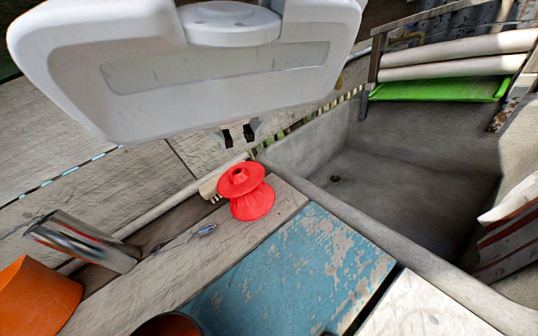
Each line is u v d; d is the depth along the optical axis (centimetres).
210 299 19.2
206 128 11.8
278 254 21.2
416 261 15.6
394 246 17.4
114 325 19.9
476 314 11.7
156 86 7.4
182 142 37.9
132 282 25.0
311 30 7.7
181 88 7.8
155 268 26.0
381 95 50.3
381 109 54.8
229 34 5.6
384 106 53.4
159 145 35.3
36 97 21.9
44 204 27.6
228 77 8.4
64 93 5.4
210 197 33.5
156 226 35.8
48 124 23.9
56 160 26.3
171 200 38.4
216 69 7.9
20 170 23.9
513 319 10.1
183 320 13.5
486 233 28.0
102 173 31.2
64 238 19.5
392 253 17.5
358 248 18.5
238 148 48.0
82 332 20.3
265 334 14.9
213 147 43.2
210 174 42.4
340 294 15.6
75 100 5.9
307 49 8.9
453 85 37.9
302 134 55.0
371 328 12.9
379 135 60.6
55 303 21.5
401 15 65.8
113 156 31.1
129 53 5.6
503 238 20.4
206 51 6.9
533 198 19.4
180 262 25.4
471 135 38.4
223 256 23.8
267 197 28.8
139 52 5.7
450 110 39.5
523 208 20.5
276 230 25.8
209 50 7.0
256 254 22.3
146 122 8.6
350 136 72.9
